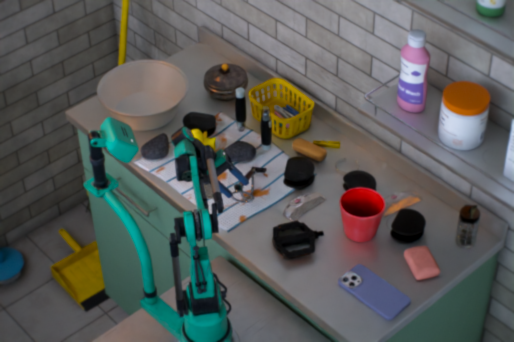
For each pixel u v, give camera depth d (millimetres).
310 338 2383
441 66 2408
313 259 2477
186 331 2259
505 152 2279
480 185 2203
